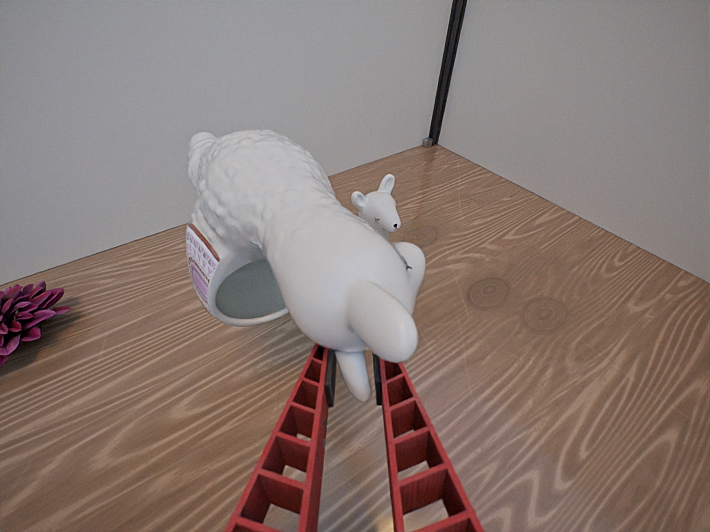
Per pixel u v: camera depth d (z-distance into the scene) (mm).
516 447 276
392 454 71
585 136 463
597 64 416
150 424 296
